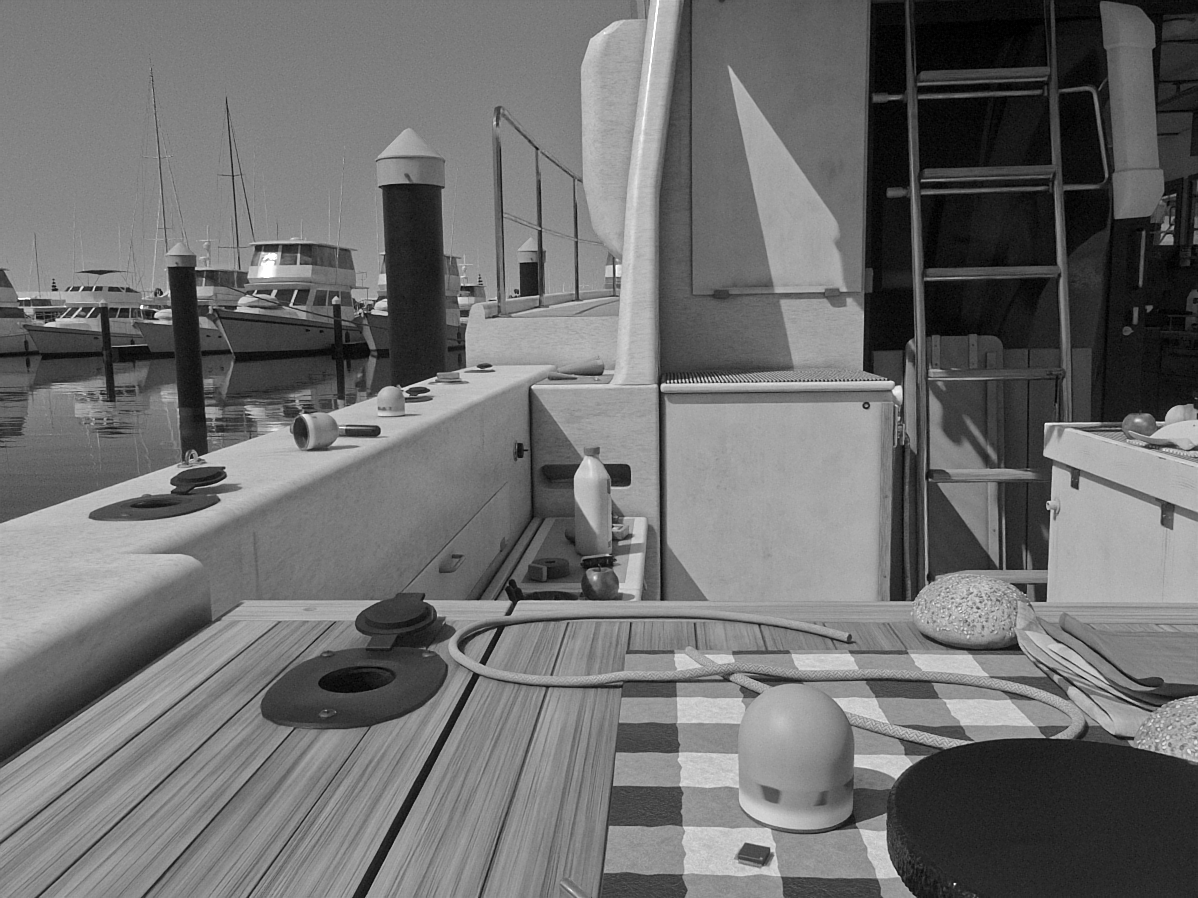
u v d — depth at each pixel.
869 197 3.243
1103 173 2.983
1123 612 0.689
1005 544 3.232
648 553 2.812
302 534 1.050
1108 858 0.327
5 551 0.748
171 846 0.403
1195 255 5.161
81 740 0.506
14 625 0.563
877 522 2.778
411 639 0.657
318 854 0.394
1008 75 2.973
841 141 3.101
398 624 0.637
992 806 0.362
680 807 0.417
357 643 0.649
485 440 2.109
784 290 3.172
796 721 0.394
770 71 3.087
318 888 0.370
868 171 3.232
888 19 3.168
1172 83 4.445
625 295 2.814
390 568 1.381
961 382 3.249
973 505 3.240
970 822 0.350
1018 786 0.376
